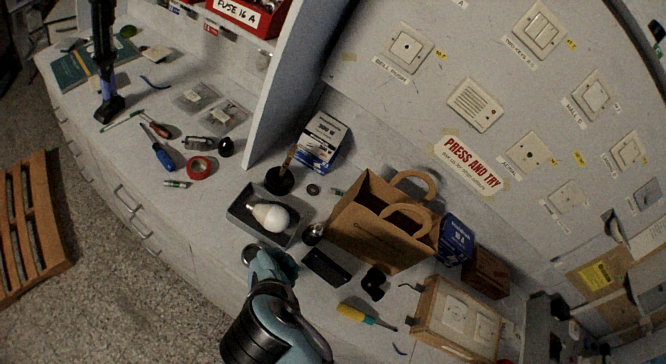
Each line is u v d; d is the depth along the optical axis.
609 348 0.764
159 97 0.618
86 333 0.724
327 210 0.674
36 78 1.081
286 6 0.366
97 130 0.475
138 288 0.998
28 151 0.891
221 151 0.603
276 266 0.351
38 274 0.643
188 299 1.103
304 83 0.597
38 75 1.100
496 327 0.626
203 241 0.490
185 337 0.992
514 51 0.382
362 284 0.575
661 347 0.519
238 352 0.190
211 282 0.733
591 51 0.301
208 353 1.002
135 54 0.630
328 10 0.410
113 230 1.066
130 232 1.115
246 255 0.519
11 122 0.839
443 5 0.387
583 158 0.429
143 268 1.063
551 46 0.335
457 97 0.459
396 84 0.530
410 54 0.466
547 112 0.419
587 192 0.465
